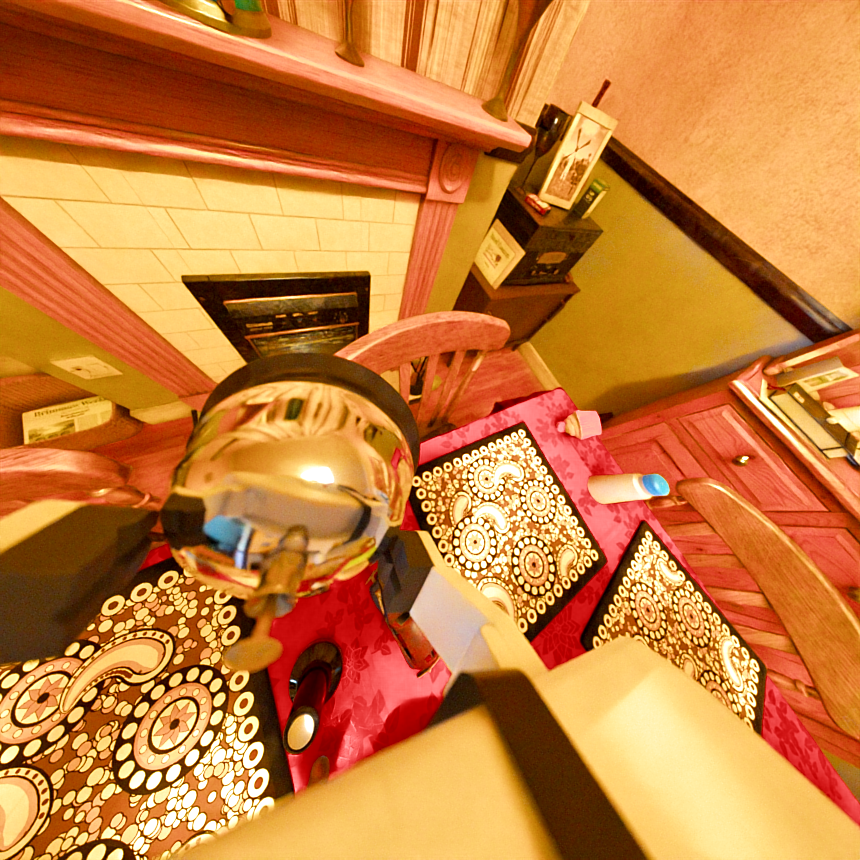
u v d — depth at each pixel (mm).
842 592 604
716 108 758
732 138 750
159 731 198
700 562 507
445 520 342
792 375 683
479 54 428
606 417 1248
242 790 198
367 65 348
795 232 708
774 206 724
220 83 327
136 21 227
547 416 501
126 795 182
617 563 399
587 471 468
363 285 722
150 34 238
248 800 197
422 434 734
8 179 335
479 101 467
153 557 243
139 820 179
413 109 362
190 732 202
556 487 424
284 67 283
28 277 407
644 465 918
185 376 738
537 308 1276
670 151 865
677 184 874
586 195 903
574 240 953
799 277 725
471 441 418
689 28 756
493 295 973
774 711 369
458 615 55
